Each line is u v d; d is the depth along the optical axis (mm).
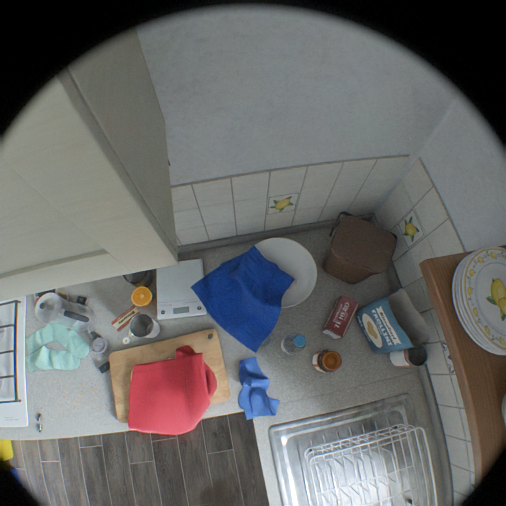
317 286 927
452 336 421
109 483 1515
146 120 313
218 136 525
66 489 1491
